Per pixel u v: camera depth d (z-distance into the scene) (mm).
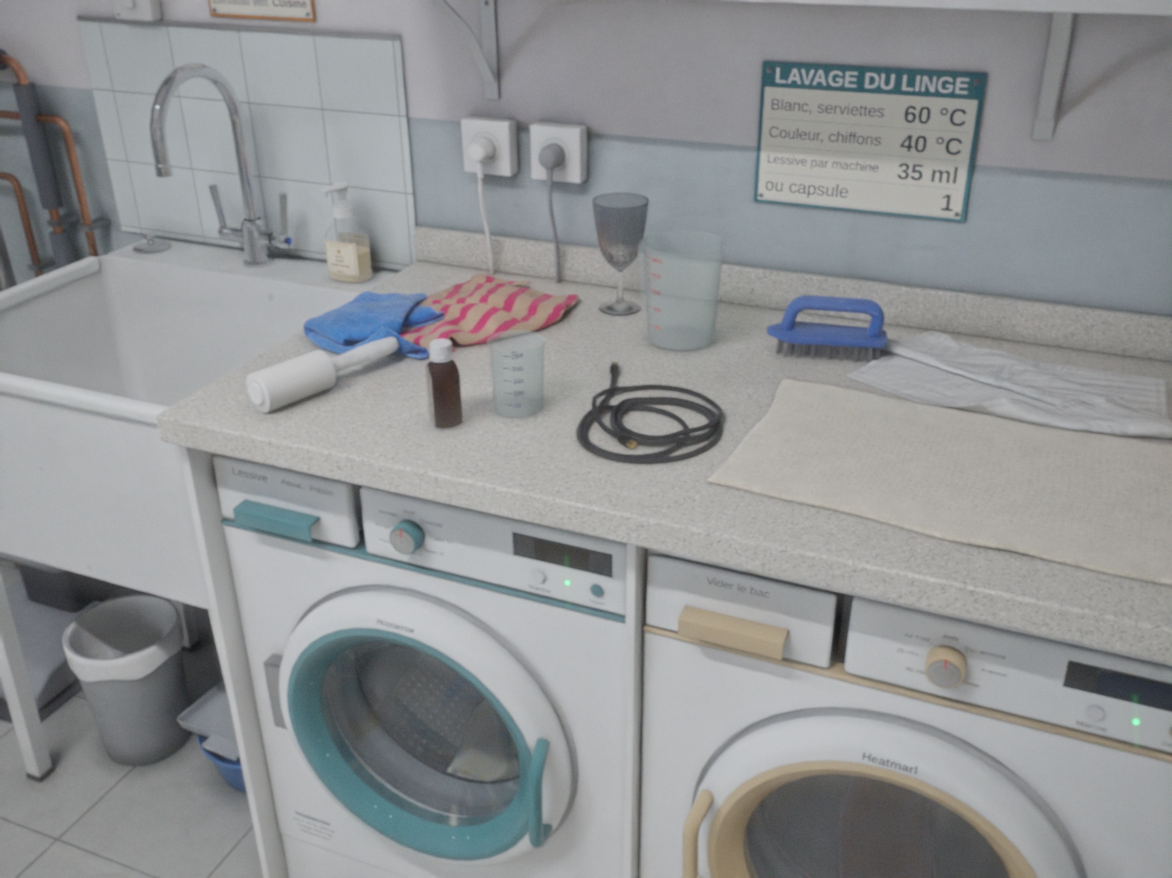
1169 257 1483
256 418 1397
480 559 1380
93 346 2068
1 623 1932
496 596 1402
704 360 1544
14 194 2263
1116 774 1161
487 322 1623
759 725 1330
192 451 1468
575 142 1706
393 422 1384
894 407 1397
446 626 1417
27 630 2371
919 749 1206
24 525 1739
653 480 1251
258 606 1591
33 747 2063
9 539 1774
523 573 1362
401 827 1616
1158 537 1132
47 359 1977
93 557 1709
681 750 1385
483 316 1632
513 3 1683
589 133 1725
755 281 1705
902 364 1524
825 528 1159
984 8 1198
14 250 2333
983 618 1075
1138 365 1516
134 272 2059
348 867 1785
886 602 1178
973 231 1565
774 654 1228
